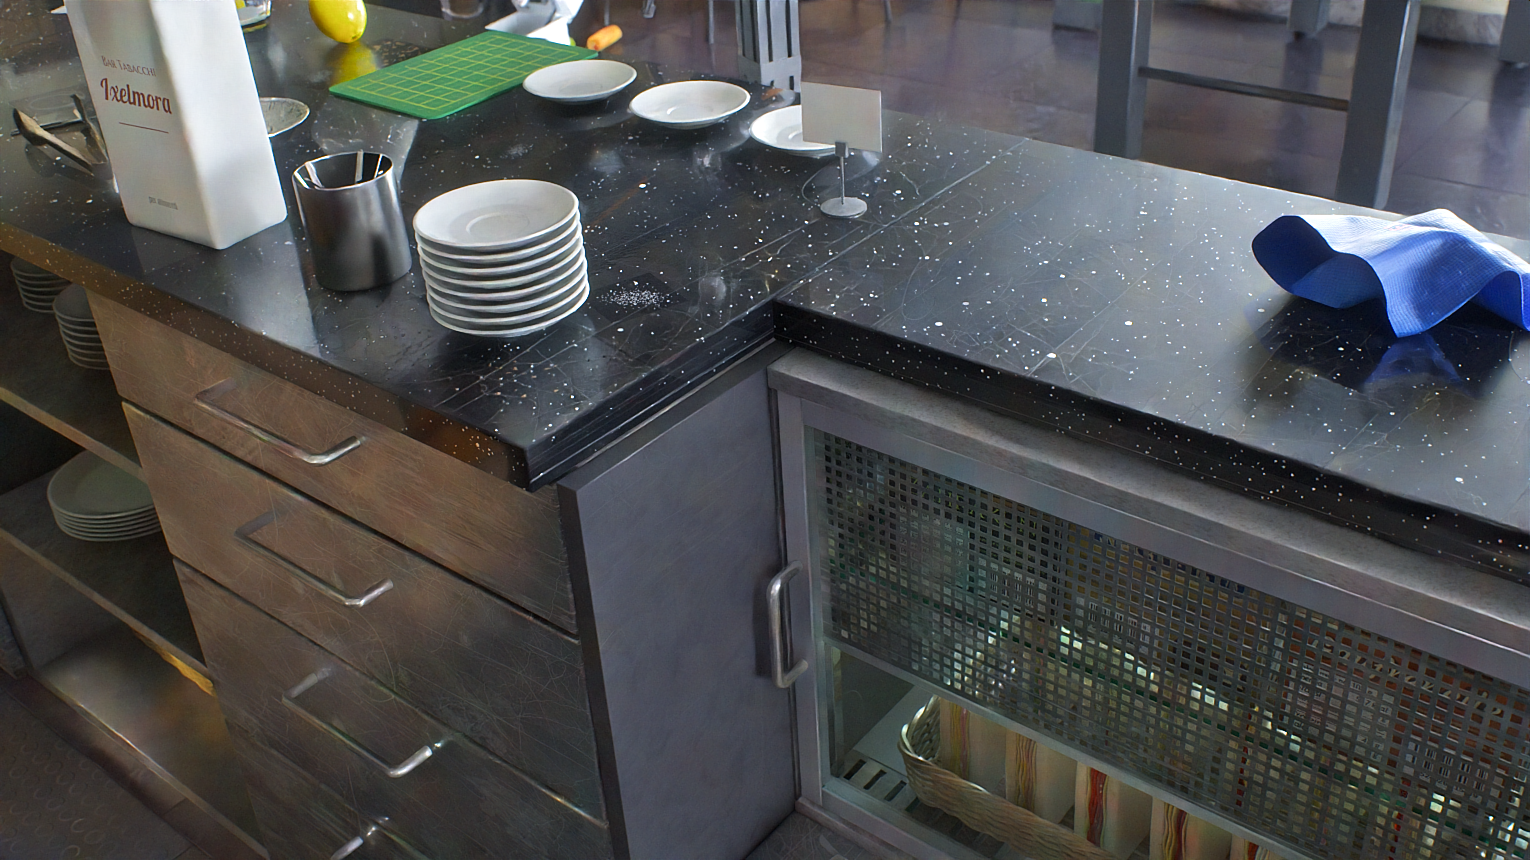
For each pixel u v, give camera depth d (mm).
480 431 931
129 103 1177
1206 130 3828
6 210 1303
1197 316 1005
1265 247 1047
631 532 984
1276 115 3893
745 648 1140
